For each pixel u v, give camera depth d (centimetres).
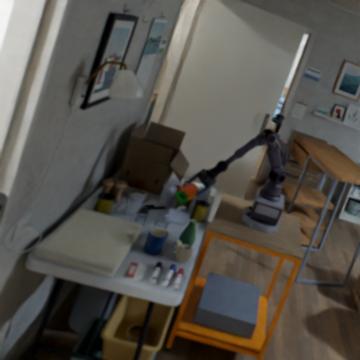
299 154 406.1
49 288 210.9
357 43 536.4
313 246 427.1
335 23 528.8
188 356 236.5
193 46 363.9
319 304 332.3
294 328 293.2
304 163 391.8
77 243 172.0
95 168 215.7
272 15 369.2
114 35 169.1
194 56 365.5
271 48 374.3
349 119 546.6
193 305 255.6
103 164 227.9
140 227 200.3
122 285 164.7
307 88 538.6
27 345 203.5
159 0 222.1
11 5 142.3
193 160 381.9
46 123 141.1
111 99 201.3
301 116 542.6
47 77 127.7
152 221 216.6
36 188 151.9
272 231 248.1
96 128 194.6
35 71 125.5
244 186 393.6
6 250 145.5
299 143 413.3
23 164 135.2
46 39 124.4
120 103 218.6
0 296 154.4
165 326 204.8
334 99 545.2
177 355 234.4
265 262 363.4
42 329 177.3
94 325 213.8
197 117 375.4
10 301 165.8
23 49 124.6
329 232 476.0
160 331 211.1
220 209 252.4
